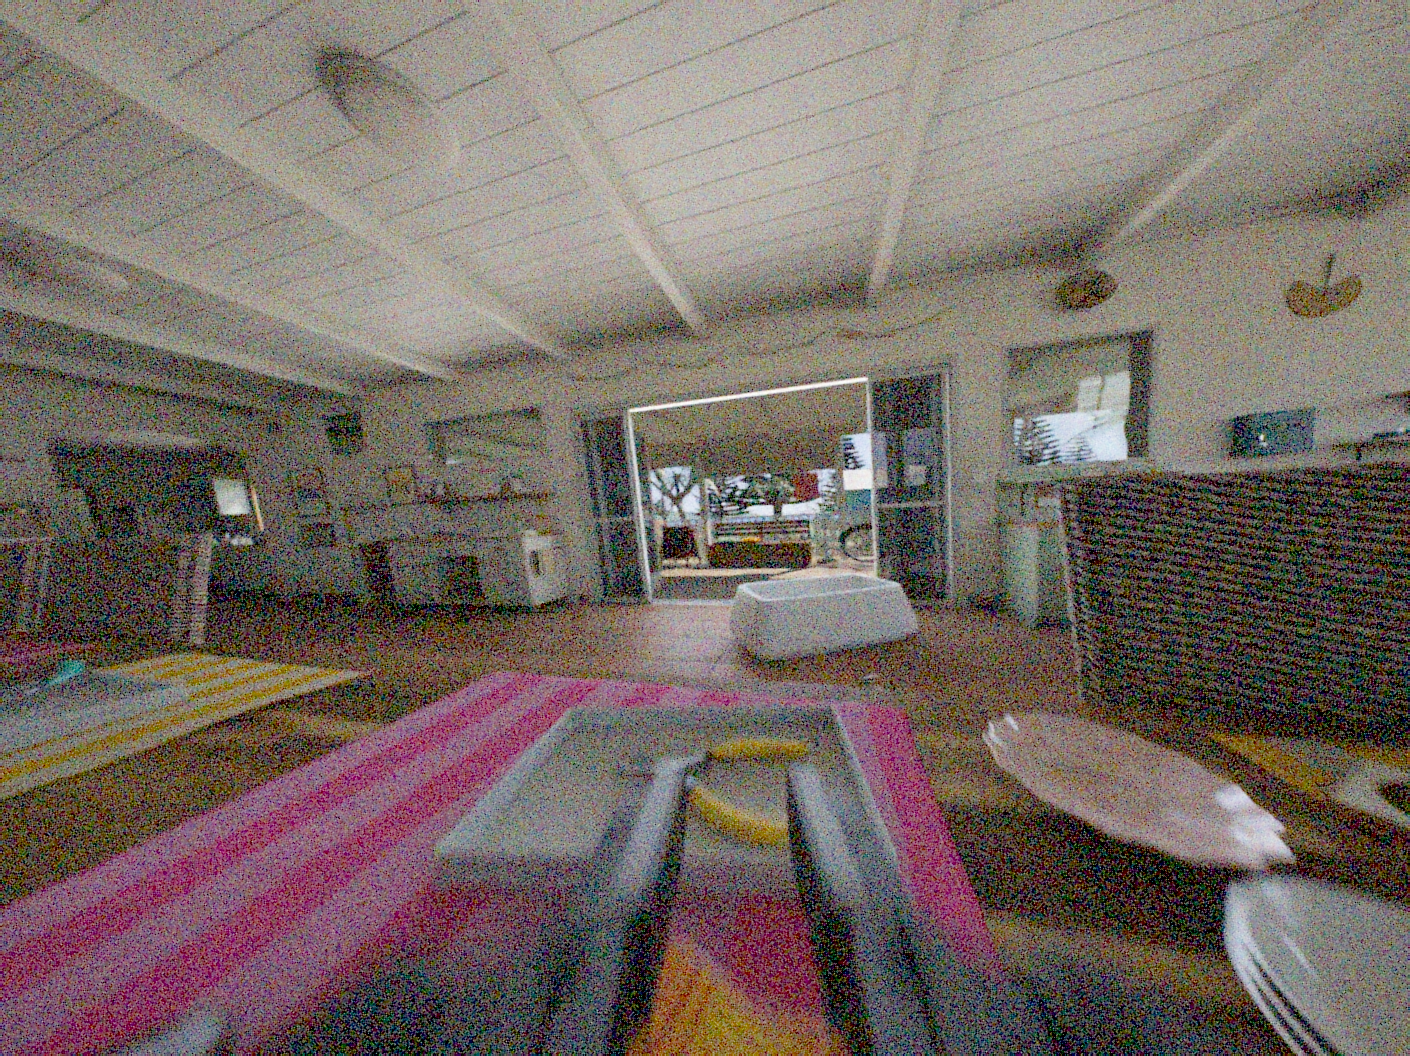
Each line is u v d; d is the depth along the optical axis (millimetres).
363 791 229
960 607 2486
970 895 150
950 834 180
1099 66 1208
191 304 2186
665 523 5783
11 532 2731
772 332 2551
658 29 1063
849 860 56
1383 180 1719
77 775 261
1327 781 199
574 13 1021
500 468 3269
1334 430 1927
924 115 1218
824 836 62
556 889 161
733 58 1139
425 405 3382
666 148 1405
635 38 1080
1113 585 308
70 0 950
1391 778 188
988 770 222
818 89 1234
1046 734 239
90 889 172
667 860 61
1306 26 1103
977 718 276
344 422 3634
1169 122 1401
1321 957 111
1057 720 245
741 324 2595
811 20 1060
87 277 1857
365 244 1644
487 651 2087
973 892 151
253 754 276
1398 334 1825
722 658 1812
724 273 2145
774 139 1392
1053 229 1926
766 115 1307
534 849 162
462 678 398
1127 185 1676
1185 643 297
